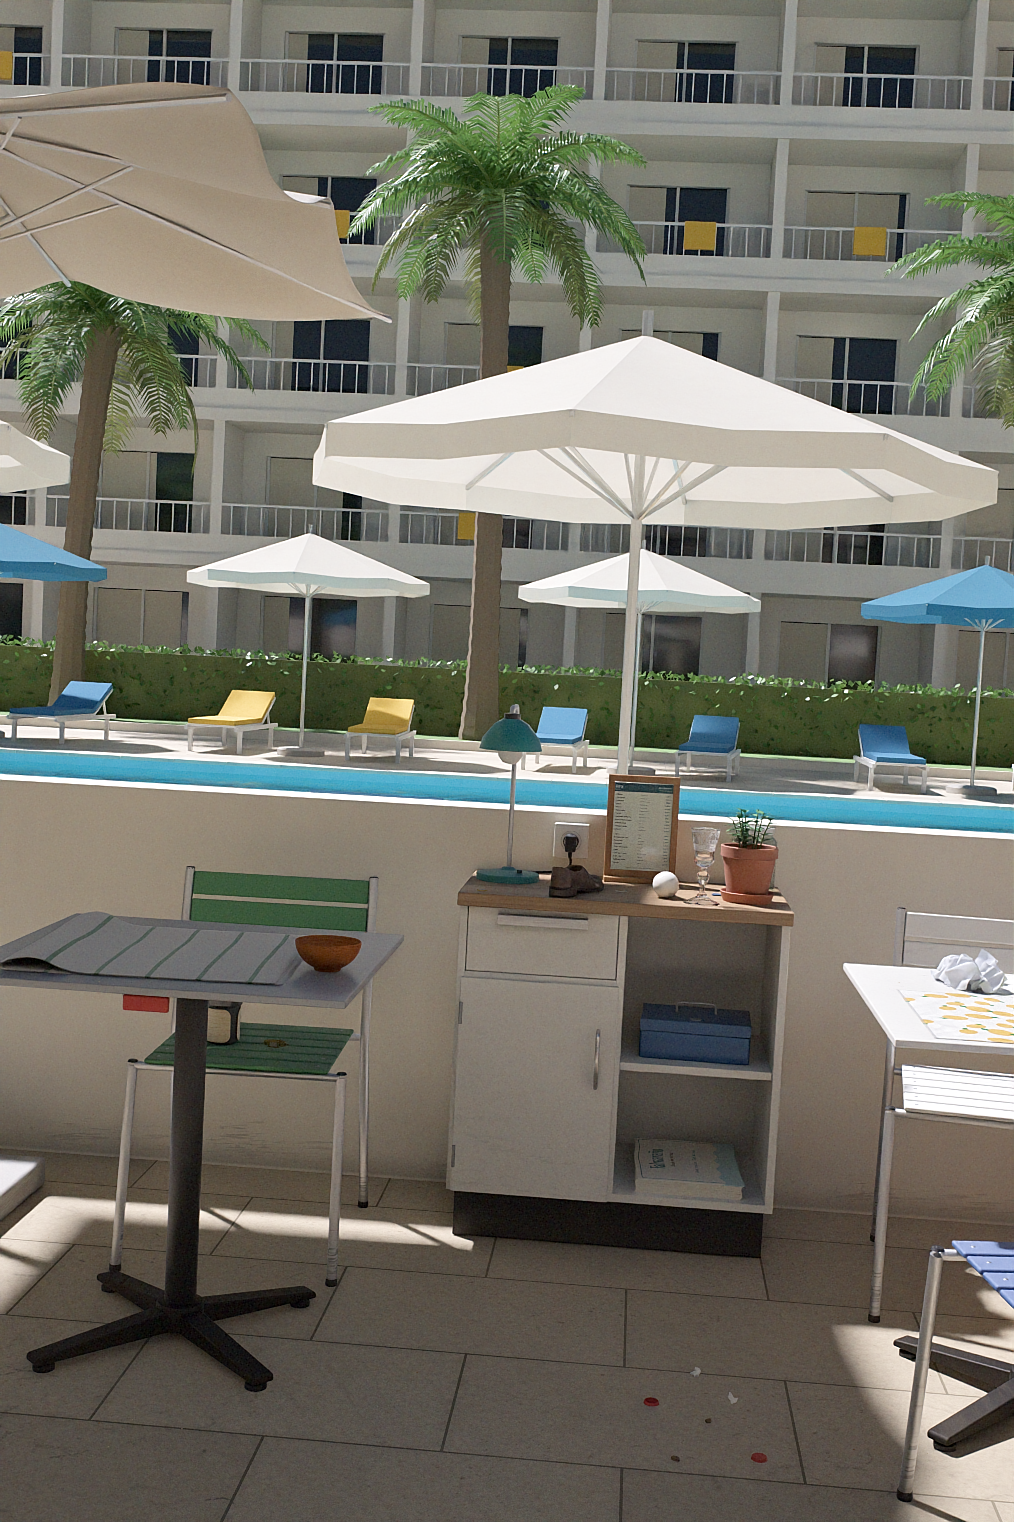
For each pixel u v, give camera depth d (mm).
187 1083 3149
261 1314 3327
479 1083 3756
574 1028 3732
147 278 4309
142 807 4231
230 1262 3599
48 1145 4302
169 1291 3178
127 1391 2955
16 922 4275
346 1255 3676
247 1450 2762
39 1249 3616
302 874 4208
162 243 4148
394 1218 3934
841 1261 3801
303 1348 3176
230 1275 3524
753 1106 4133
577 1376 3115
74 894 4258
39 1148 4304
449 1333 3282
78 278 4520
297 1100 4242
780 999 3709
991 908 4075
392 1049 4215
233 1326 3261
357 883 3947
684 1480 2737
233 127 2975
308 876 4207
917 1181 4127
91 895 4255
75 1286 3421
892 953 4100
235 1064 3526
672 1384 3102
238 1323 3277
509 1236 3830
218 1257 3624
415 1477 2700
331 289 4115
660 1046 3813
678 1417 2966
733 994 4121
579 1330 3330
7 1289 3387
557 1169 3753
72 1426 2814
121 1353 3111
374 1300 3429
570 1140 3747
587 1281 3597
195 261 4215
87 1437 2778
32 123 3474
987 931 3846
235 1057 3594
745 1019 3863
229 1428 2836
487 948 3753
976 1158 4112
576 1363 3172
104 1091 4281
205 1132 4266
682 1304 3494
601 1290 3549
